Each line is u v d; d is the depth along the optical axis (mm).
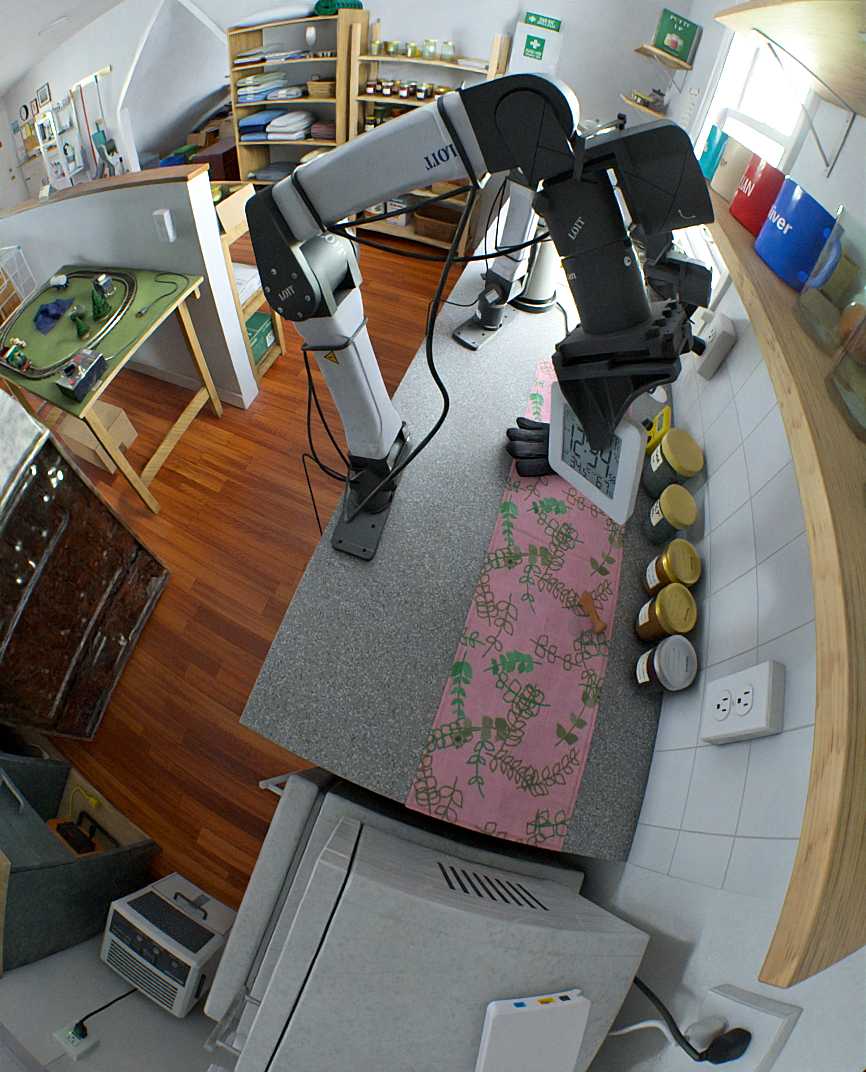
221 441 1773
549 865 510
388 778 494
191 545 1543
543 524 681
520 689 560
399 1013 216
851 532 127
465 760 512
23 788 725
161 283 1204
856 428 172
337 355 410
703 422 692
